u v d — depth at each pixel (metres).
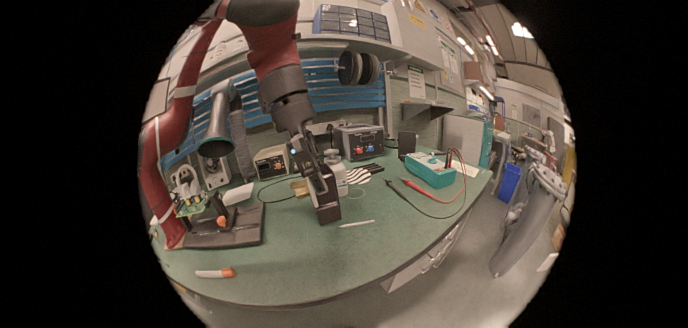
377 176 0.465
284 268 0.171
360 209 0.321
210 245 0.143
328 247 0.223
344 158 0.646
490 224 0.872
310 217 0.300
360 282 0.157
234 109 0.401
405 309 0.469
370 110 0.906
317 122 0.786
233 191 0.405
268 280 0.140
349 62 0.481
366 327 0.381
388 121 0.913
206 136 0.205
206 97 0.372
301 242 0.232
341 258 0.201
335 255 0.207
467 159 1.104
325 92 0.692
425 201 0.320
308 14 0.445
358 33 0.459
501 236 0.671
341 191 0.364
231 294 0.077
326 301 0.134
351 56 0.455
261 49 0.114
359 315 0.472
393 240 0.229
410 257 0.188
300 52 0.456
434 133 1.282
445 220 0.248
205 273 0.072
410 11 0.535
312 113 0.215
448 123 1.214
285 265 0.177
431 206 0.299
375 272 0.172
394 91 0.932
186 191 0.276
